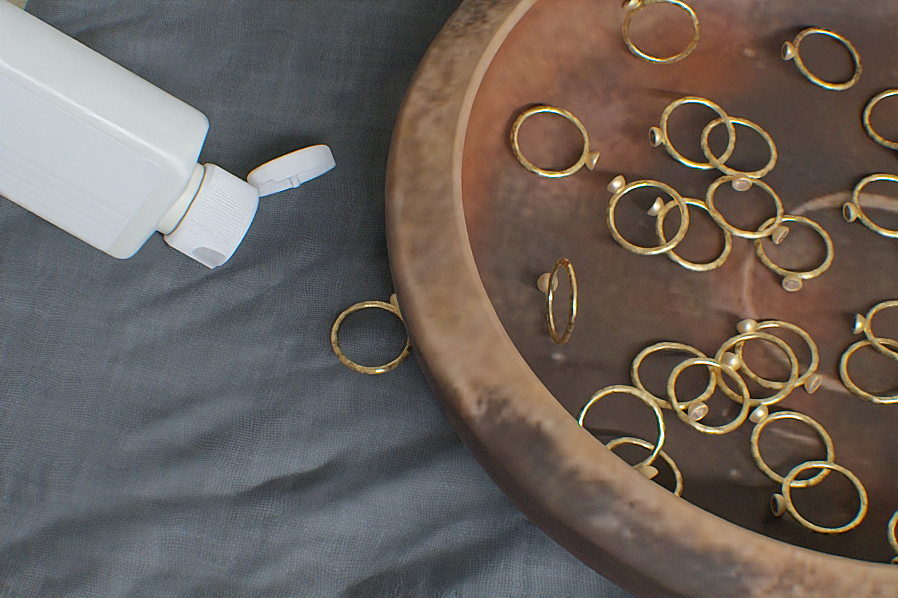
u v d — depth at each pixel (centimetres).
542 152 49.2
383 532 44.7
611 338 46.4
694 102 49.6
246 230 47.4
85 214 46.9
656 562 38.9
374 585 43.9
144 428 46.0
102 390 46.6
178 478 45.3
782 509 43.2
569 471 39.8
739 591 38.5
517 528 44.9
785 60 51.7
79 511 44.6
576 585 44.1
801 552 38.6
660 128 49.1
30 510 44.6
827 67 51.6
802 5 52.3
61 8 54.0
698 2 52.0
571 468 39.8
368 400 46.7
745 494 44.0
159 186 46.0
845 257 48.4
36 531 44.3
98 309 48.0
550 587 44.0
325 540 44.5
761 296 47.5
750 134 50.4
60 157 45.7
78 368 46.9
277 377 47.0
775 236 48.0
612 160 49.5
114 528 44.4
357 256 49.2
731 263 48.1
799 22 52.2
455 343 41.6
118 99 45.3
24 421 46.0
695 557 38.8
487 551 44.5
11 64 44.3
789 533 43.3
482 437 40.7
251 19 53.9
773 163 49.2
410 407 46.7
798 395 45.8
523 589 44.0
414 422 46.4
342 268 49.0
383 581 44.0
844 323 47.2
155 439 45.9
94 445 45.7
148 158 45.5
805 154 50.1
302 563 44.1
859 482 44.0
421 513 45.0
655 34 51.5
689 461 44.4
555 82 50.2
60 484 45.0
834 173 49.9
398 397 46.8
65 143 45.4
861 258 48.4
